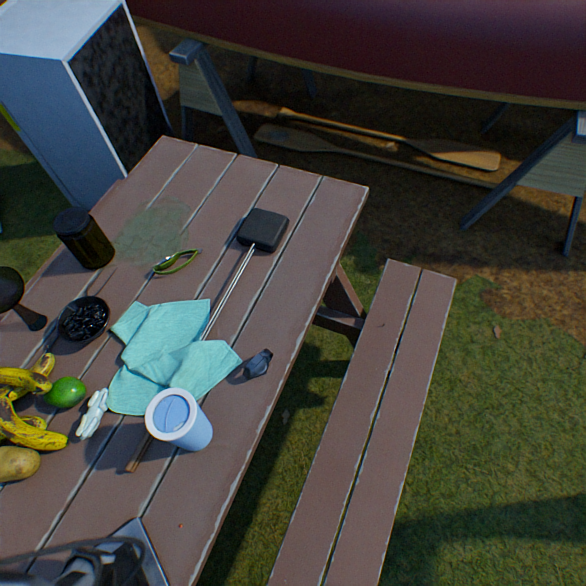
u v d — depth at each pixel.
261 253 1.069
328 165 2.290
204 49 1.830
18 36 1.500
